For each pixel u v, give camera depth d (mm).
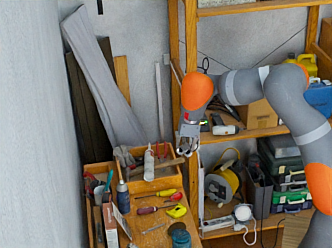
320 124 1864
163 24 3014
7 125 674
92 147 3059
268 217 3320
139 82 3172
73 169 2314
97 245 2250
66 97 2497
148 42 3053
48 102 1482
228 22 3077
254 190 3201
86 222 2945
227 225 3258
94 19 2927
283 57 3260
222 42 3136
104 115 2909
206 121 2920
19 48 895
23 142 841
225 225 3253
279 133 2899
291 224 2298
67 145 2128
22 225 741
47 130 1349
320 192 1856
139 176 2654
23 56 962
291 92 1821
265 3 2544
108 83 2865
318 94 2866
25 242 757
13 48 815
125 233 2324
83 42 2758
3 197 606
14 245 664
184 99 2143
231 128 2854
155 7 2954
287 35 3189
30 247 809
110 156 3172
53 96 1645
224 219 3265
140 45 3054
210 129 2936
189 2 2425
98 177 2749
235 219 3300
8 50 726
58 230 1273
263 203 3183
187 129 2225
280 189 3241
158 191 2560
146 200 2507
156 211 2438
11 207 661
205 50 3143
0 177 591
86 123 2974
